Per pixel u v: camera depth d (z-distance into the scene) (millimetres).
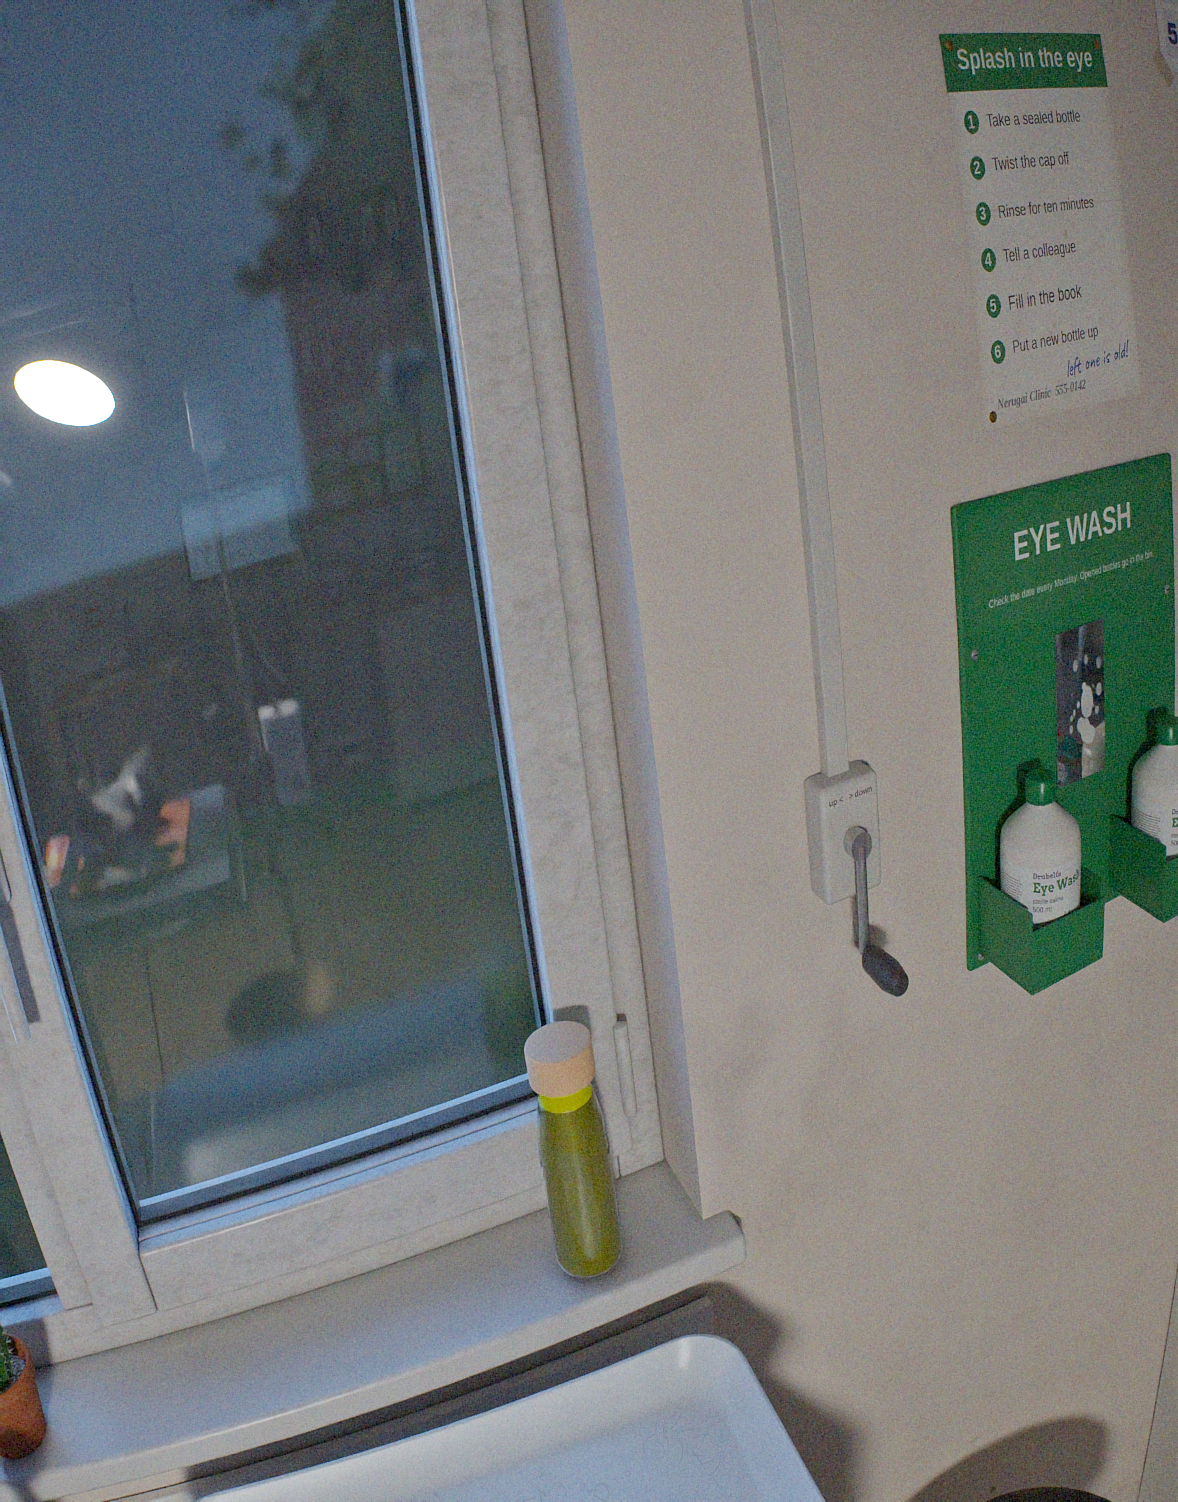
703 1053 1068
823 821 1017
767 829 1039
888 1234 1198
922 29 927
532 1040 1041
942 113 950
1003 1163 1234
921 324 986
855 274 956
